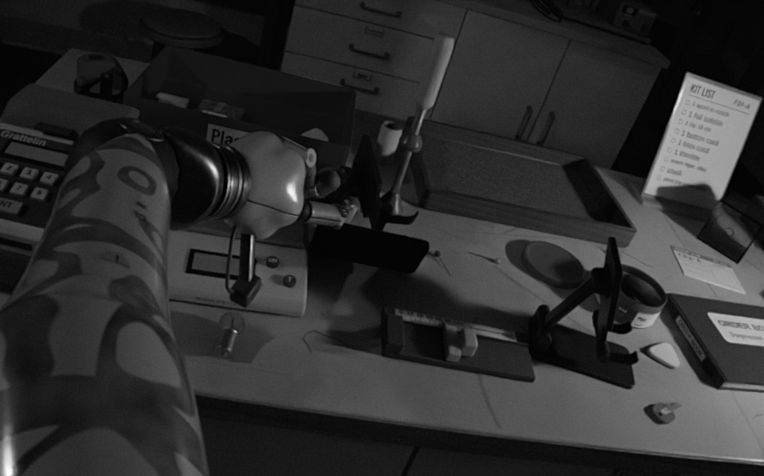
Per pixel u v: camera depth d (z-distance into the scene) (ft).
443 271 2.414
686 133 3.327
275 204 1.673
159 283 0.867
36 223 1.827
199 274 1.933
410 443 1.836
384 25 7.130
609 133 8.056
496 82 7.593
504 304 2.351
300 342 1.921
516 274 2.532
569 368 2.143
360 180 2.407
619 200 3.379
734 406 2.225
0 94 8.120
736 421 2.159
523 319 2.308
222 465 1.935
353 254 2.261
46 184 1.919
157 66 2.887
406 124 3.224
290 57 7.298
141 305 0.743
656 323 2.523
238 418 1.738
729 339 2.478
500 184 3.081
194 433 0.662
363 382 1.860
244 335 1.881
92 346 0.629
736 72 11.900
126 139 1.225
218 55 9.154
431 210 2.738
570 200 3.154
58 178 1.948
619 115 7.910
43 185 1.917
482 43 7.301
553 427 1.913
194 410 0.698
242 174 1.575
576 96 7.738
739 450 2.041
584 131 8.026
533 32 7.244
